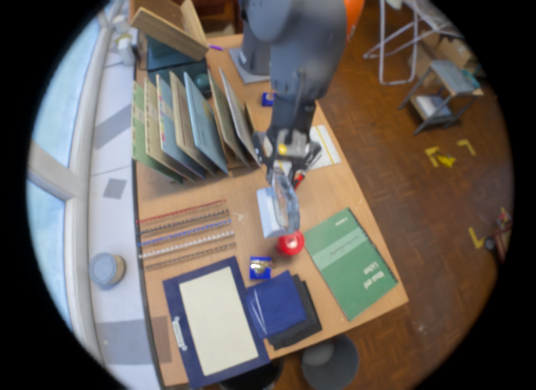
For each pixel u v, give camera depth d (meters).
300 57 0.278
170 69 0.785
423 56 2.045
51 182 0.523
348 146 1.735
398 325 1.226
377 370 1.116
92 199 0.692
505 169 1.808
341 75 2.083
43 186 0.502
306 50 0.271
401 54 2.357
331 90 1.982
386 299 0.631
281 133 0.313
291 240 0.574
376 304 0.624
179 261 0.638
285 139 0.297
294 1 0.219
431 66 1.474
